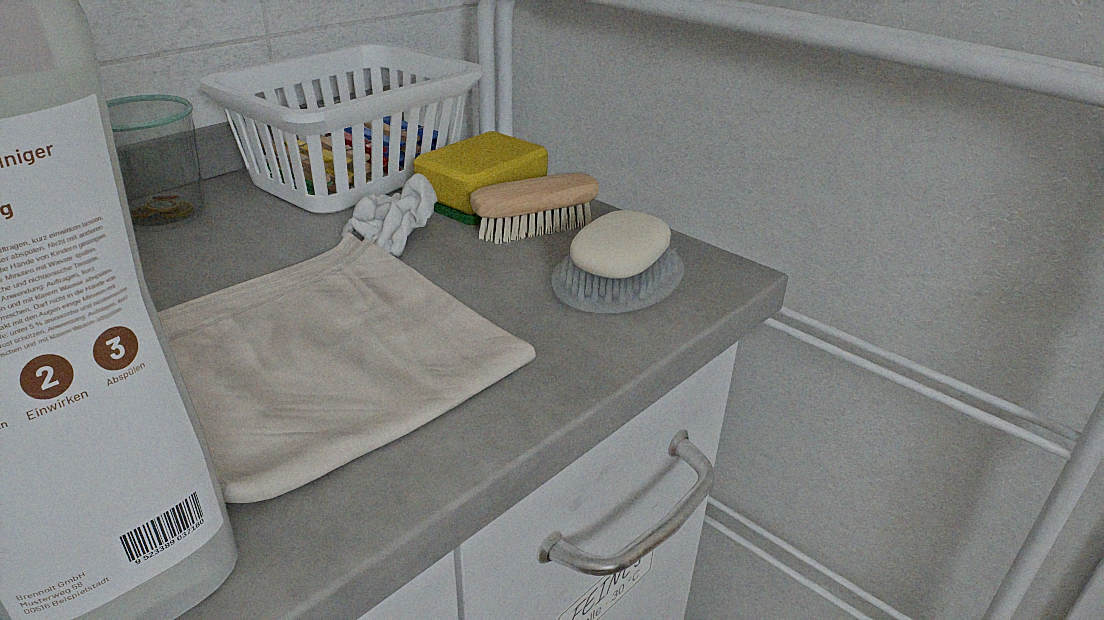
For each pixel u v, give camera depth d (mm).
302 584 279
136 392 221
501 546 396
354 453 329
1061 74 393
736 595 845
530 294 465
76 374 206
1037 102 466
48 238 187
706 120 643
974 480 591
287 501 314
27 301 189
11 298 186
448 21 739
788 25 487
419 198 520
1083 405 513
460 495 320
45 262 189
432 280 476
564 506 431
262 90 594
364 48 657
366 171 579
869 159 556
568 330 431
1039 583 583
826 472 693
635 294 468
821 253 614
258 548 292
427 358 396
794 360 672
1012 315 525
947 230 535
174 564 251
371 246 483
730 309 456
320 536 298
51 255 189
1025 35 457
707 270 497
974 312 543
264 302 439
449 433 353
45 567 219
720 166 650
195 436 246
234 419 350
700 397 516
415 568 312
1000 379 548
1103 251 470
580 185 529
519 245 521
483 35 690
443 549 321
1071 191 471
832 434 672
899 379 531
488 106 726
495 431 356
